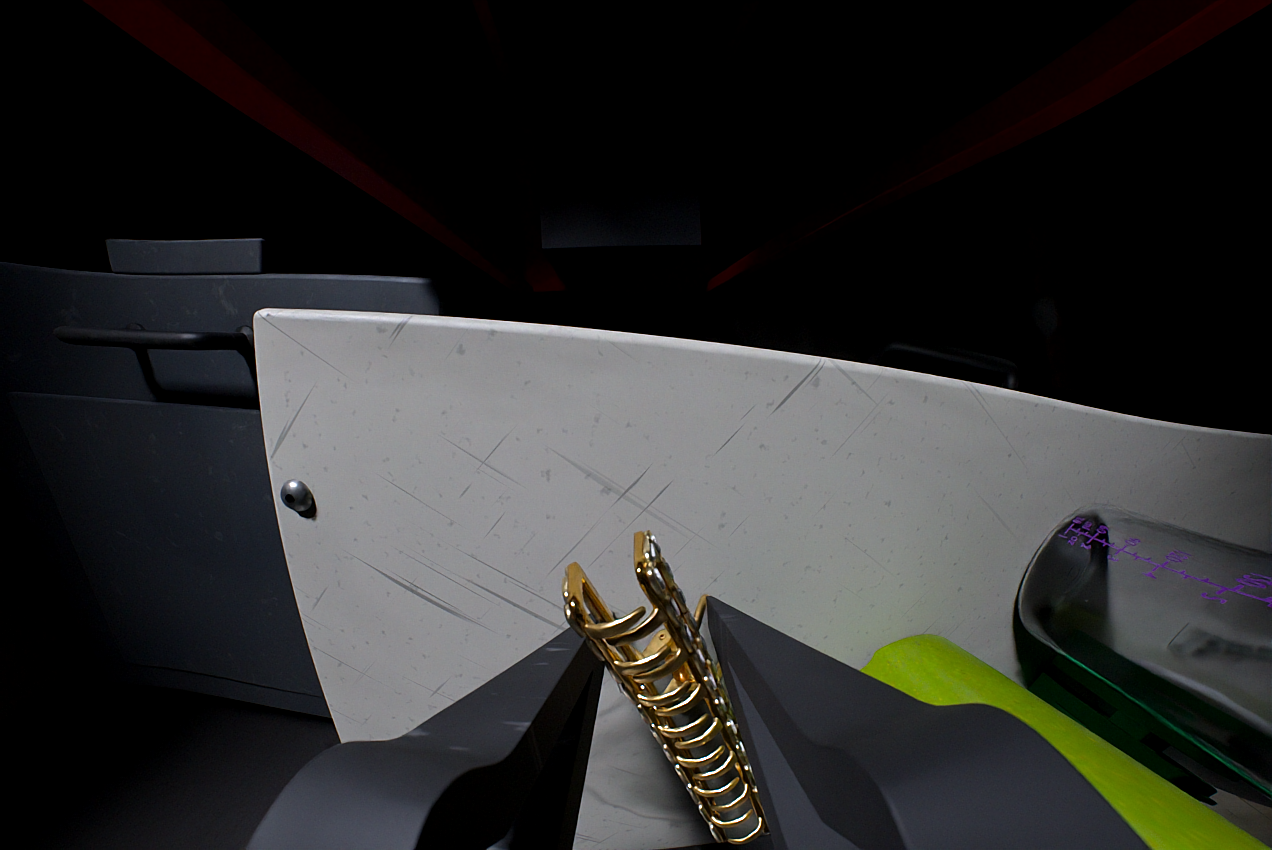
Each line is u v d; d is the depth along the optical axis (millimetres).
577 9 733
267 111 129
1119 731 106
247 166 742
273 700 363
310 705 367
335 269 838
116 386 261
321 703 368
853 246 938
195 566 304
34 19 632
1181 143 927
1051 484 105
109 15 88
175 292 249
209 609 317
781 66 804
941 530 104
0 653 312
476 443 84
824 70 811
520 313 911
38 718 407
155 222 743
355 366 77
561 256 713
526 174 703
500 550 91
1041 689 131
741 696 68
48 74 652
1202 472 115
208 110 695
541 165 616
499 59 533
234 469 285
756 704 57
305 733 462
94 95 665
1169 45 109
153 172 714
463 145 798
